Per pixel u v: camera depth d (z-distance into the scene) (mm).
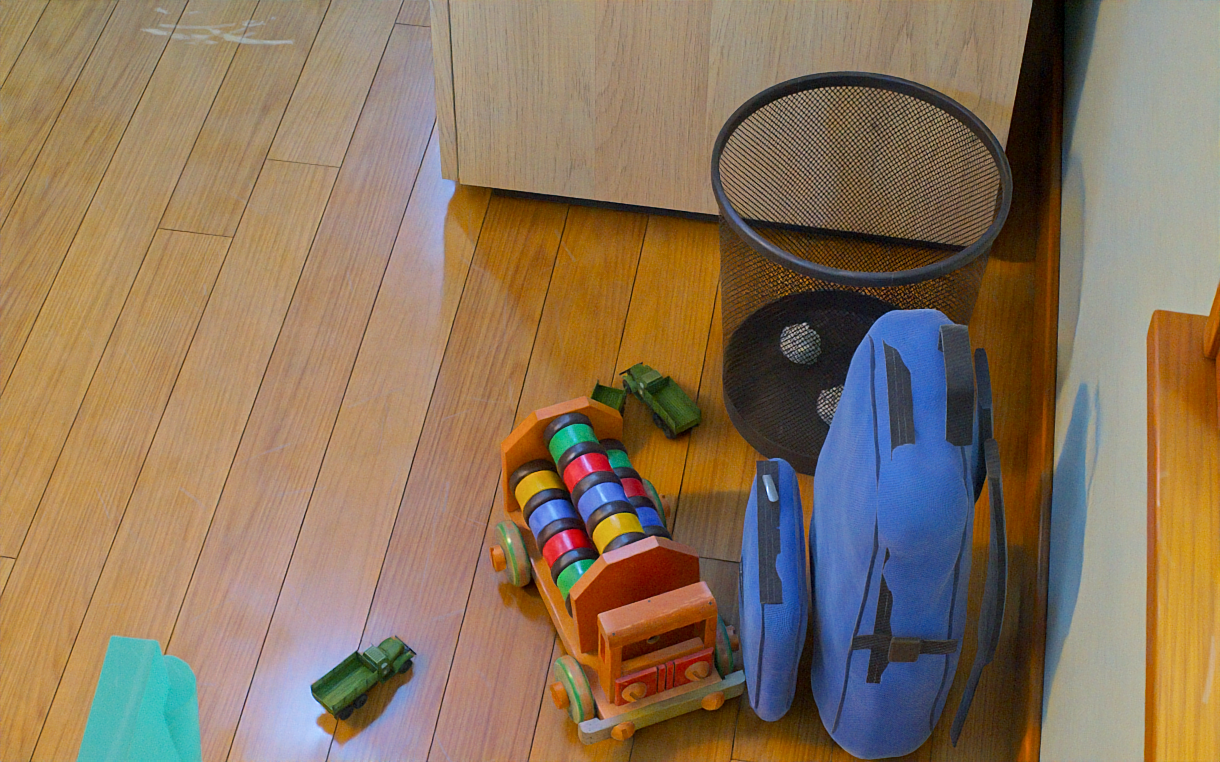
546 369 2028
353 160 2222
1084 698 1429
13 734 1746
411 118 2267
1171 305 1277
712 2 1929
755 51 1963
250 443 1963
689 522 1906
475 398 2003
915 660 1593
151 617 1830
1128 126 1590
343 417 1986
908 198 2067
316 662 1801
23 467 1941
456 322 2068
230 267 2116
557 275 2112
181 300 2085
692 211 2130
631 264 2123
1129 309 1466
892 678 1614
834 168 2055
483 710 1771
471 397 2004
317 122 2262
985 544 1891
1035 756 1627
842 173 2058
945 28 1905
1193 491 974
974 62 1928
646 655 1711
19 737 1744
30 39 2359
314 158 2224
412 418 1986
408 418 1986
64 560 1870
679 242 2144
